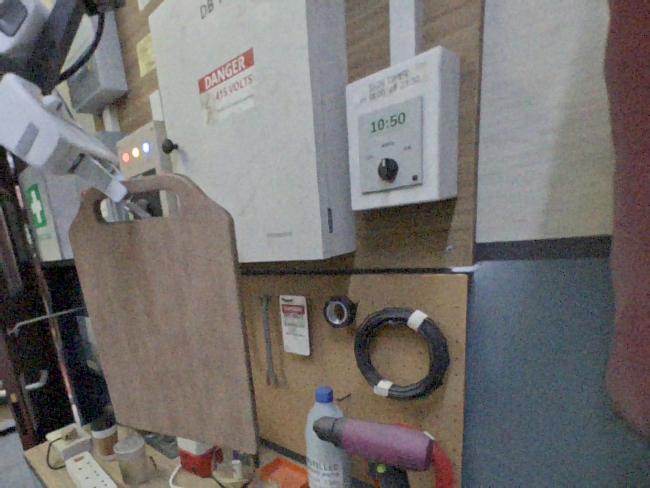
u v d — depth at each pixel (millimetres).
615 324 347
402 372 604
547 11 394
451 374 548
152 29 683
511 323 490
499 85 437
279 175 564
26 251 1764
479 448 562
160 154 766
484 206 478
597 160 396
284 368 801
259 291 795
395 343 600
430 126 429
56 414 1603
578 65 388
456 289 513
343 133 548
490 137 455
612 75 282
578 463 477
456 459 576
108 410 1171
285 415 838
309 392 766
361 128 483
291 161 542
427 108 427
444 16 443
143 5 819
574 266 430
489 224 479
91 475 863
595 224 409
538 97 416
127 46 900
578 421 466
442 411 572
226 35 566
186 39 628
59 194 1321
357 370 667
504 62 429
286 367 796
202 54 611
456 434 566
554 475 500
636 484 442
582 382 453
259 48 530
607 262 410
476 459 569
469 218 478
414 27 448
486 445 553
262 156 577
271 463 849
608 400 440
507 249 472
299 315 707
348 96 488
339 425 577
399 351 599
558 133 412
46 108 359
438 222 506
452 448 576
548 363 472
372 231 577
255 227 627
